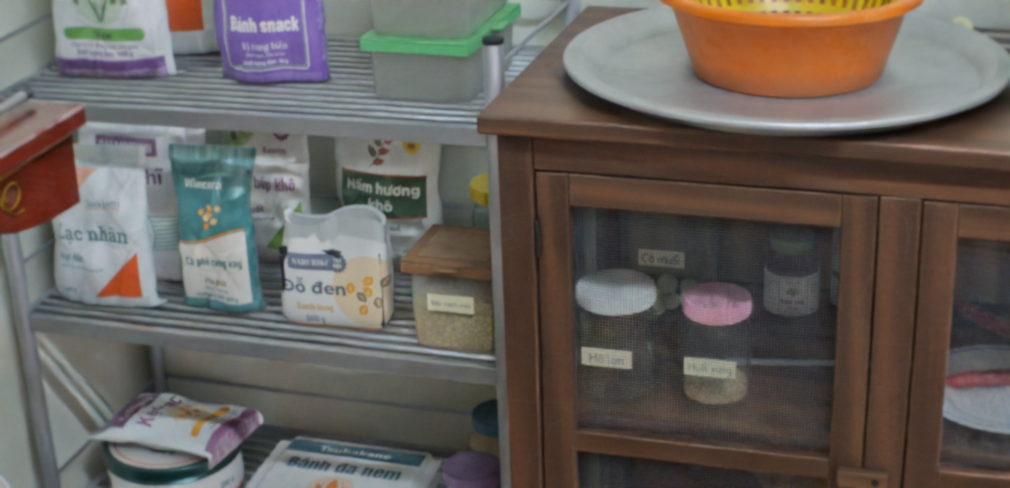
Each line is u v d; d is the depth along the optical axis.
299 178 2.140
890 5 1.609
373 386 2.396
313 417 2.450
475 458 2.062
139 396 2.327
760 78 1.648
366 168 2.104
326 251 1.968
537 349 1.759
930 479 1.683
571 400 1.774
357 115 1.847
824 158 1.584
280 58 1.944
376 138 1.822
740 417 1.782
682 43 1.856
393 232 2.118
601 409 1.811
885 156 1.543
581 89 1.720
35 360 2.096
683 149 1.624
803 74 1.634
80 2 1.974
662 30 1.902
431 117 1.822
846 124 1.518
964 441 1.671
